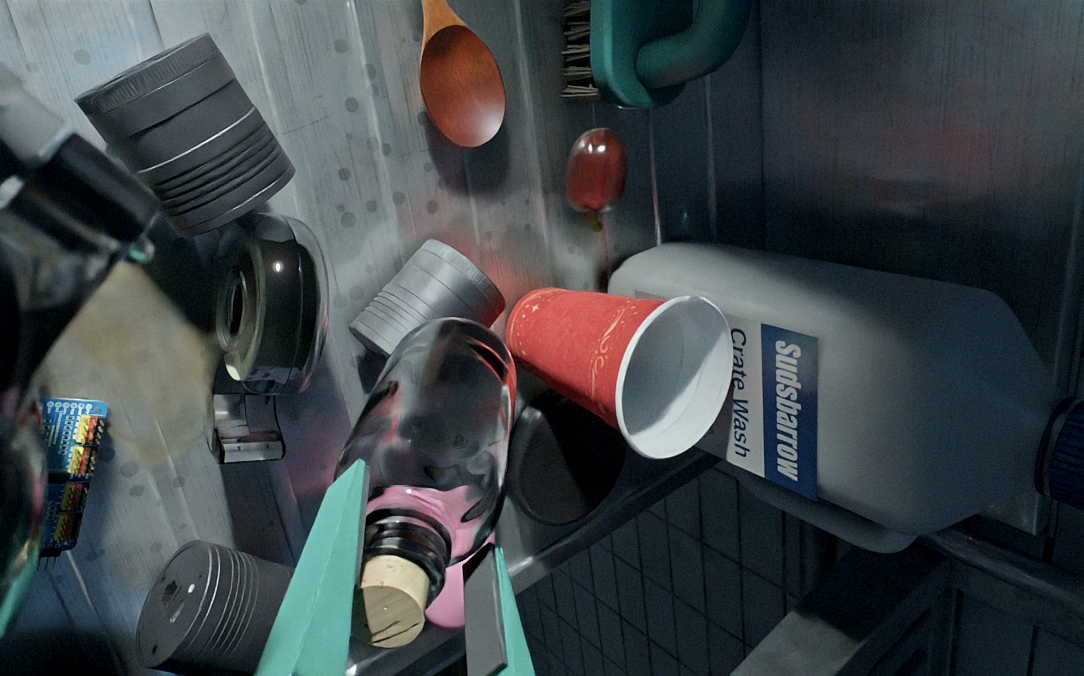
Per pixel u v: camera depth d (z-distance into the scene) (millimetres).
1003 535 489
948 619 544
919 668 515
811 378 342
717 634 781
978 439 305
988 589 491
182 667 286
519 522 452
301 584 124
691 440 360
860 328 324
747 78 494
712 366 371
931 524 326
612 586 927
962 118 408
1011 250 409
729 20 333
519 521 452
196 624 281
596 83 377
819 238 504
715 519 723
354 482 144
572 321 363
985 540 468
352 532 133
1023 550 481
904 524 331
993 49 386
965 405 301
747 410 381
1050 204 387
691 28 345
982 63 392
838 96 462
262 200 264
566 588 1033
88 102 239
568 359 356
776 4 476
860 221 476
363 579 131
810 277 377
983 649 528
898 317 320
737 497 687
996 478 309
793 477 370
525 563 459
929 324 311
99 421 286
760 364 364
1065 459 287
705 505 729
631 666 954
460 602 347
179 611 294
